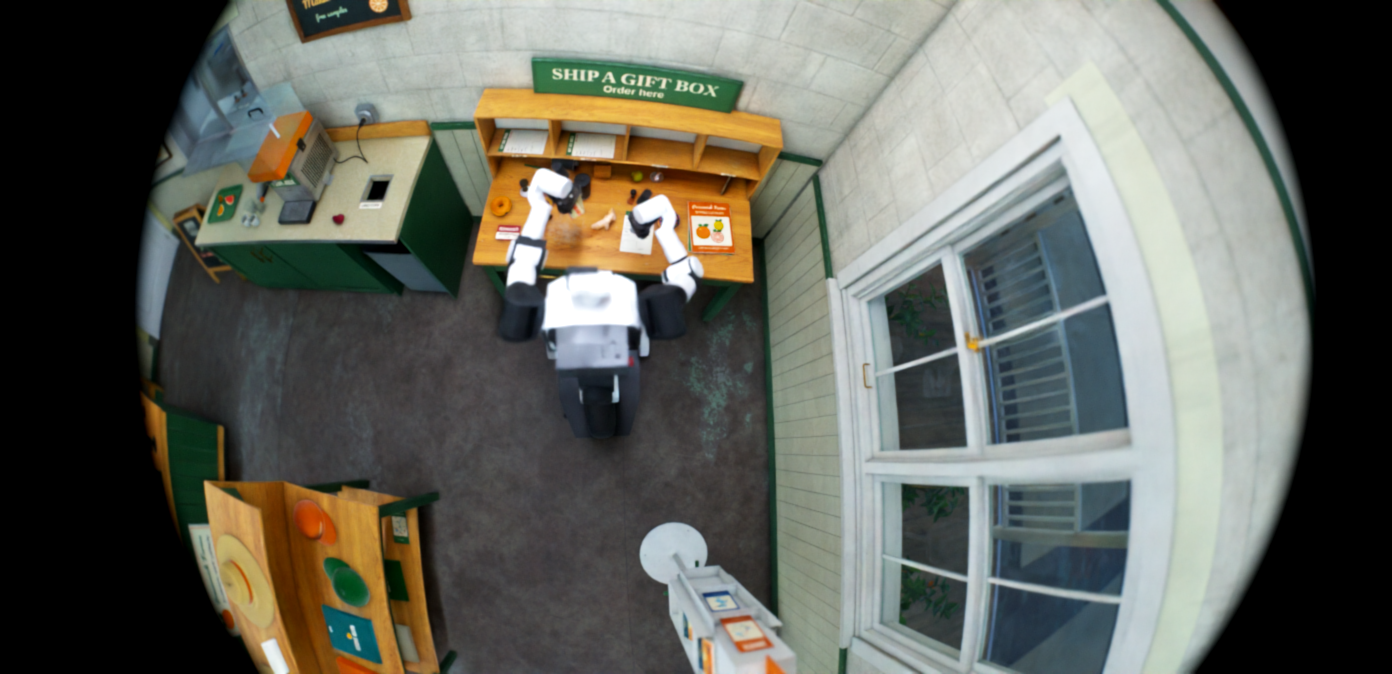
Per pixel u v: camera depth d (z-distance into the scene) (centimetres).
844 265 181.9
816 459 191.2
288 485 99.7
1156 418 49.7
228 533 47.1
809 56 135.3
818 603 168.6
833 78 145.7
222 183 102.6
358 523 109.2
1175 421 45.4
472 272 229.5
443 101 137.2
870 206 162.5
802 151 193.2
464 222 221.0
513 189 174.6
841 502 156.8
